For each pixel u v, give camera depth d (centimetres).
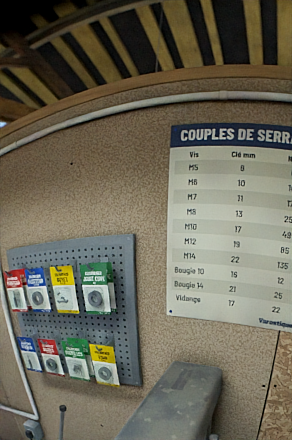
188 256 59.9
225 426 86.2
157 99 37.1
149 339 75.5
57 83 135.2
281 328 64.4
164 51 122.7
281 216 49.8
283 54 113.9
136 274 65.5
